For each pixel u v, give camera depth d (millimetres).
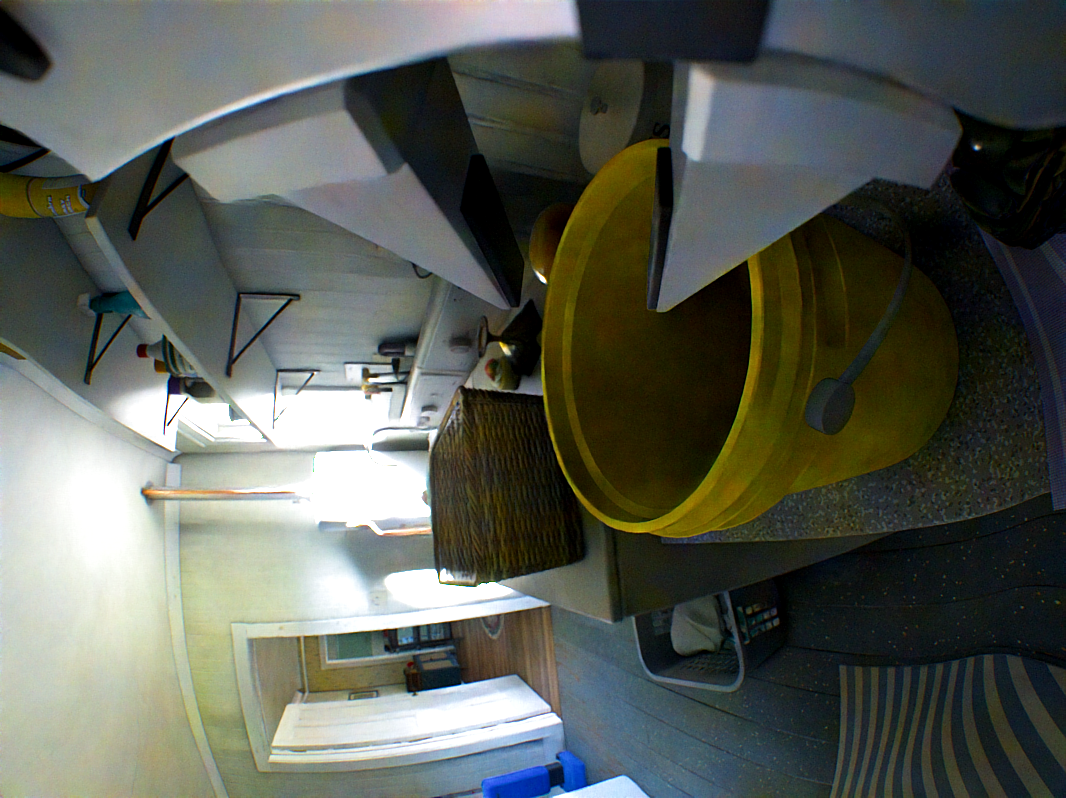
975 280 190
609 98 446
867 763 836
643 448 263
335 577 2666
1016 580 581
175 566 2287
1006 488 169
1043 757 507
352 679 6105
